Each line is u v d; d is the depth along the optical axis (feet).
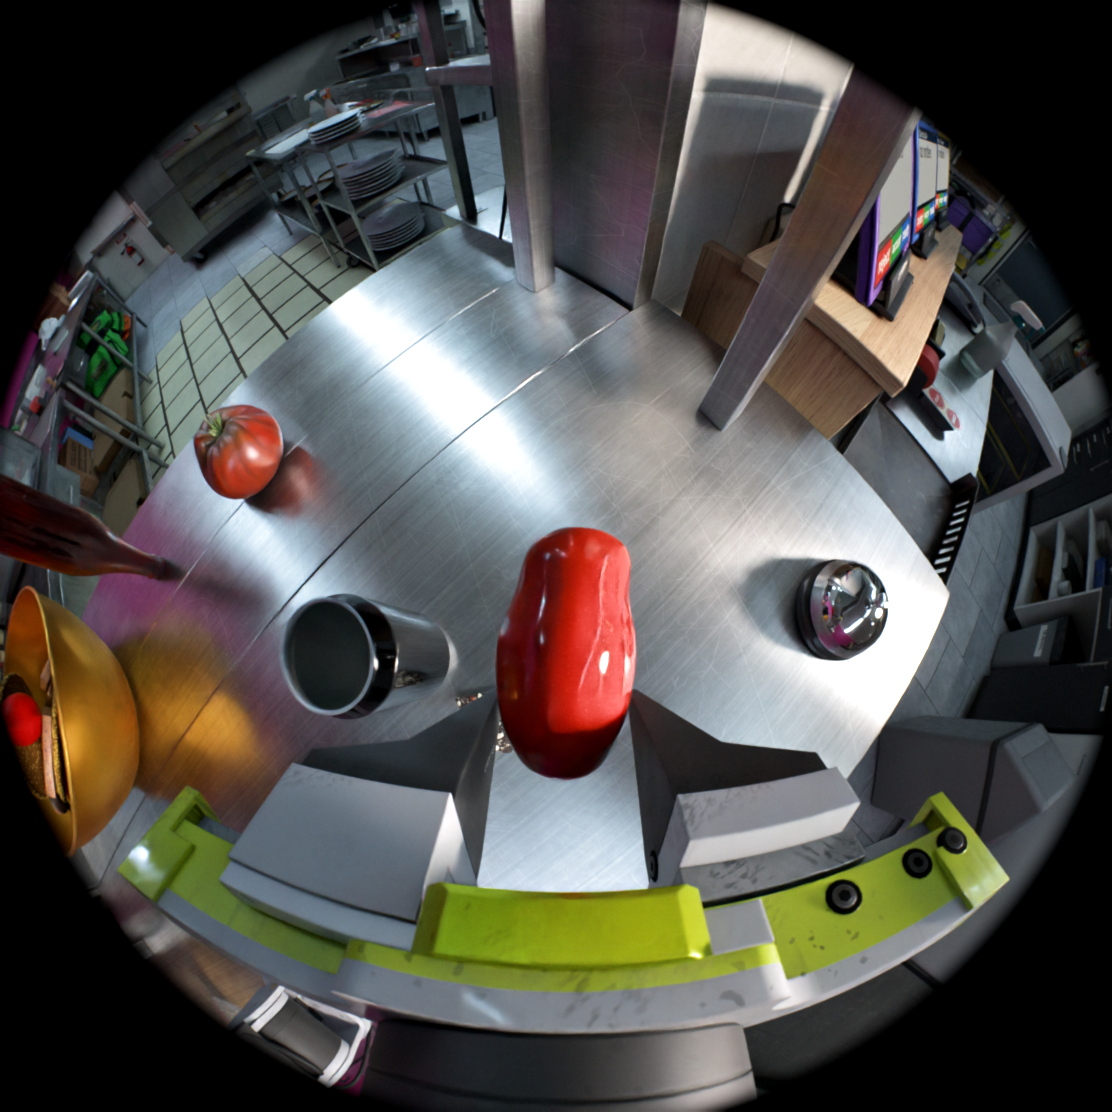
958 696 3.935
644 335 1.119
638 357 1.098
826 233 0.397
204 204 5.392
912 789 2.993
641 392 1.067
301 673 0.605
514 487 1.006
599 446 1.028
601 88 0.484
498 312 1.153
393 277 1.229
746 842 0.179
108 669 0.731
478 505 0.997
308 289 5.957
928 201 0.791
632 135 0.579
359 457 1.040
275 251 6.565
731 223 1.060
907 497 1.567
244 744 0.853
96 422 3.199
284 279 6.156
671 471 1.009
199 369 5.672
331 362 1.134
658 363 1.092
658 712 0.347
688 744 0.278
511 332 1.129
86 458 4.016
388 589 0.953
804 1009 2.728
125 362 4.752
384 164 3.772
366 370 1.116
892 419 1.676
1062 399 3.437
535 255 1.016
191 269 7.064
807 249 0.449
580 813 0.822
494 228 2.060
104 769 0.546
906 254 0.753
